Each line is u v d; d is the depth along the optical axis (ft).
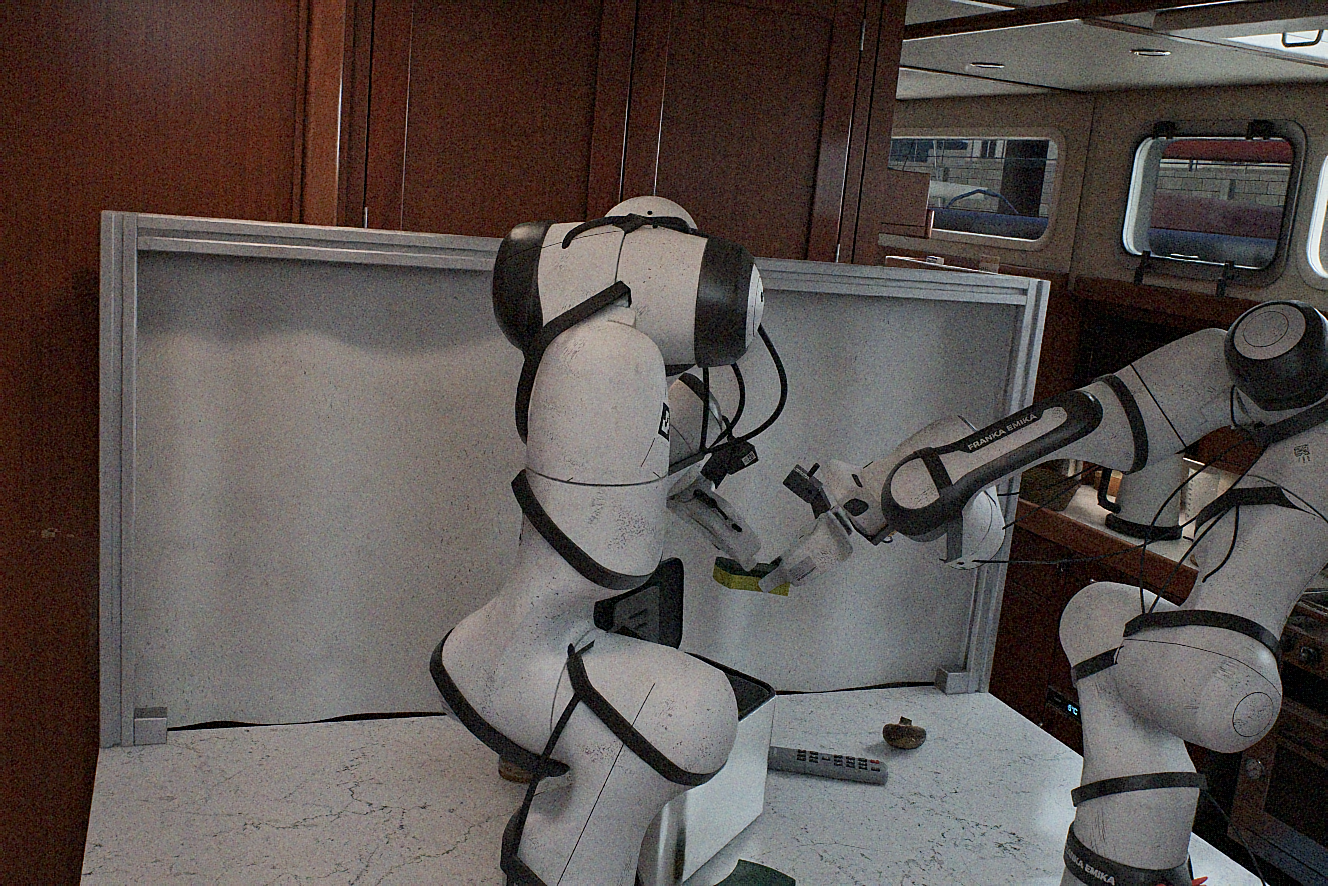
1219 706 3.634
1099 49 8.388
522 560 3.178
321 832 4.692
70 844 5.552
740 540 4.804
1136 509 9.966
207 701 5.481
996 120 12.329
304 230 4.996
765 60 6.023
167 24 4.981
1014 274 12.004
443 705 3.370
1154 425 4.453
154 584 5.265
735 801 4.795
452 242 5.206
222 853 4.486
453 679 3.316
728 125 6.026
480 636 3.282
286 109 5.217
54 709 5.400
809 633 6.411
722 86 5.972
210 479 5.265
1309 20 5.970
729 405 5.984
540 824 3.301
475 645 3.286
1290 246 9.140
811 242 6.306
